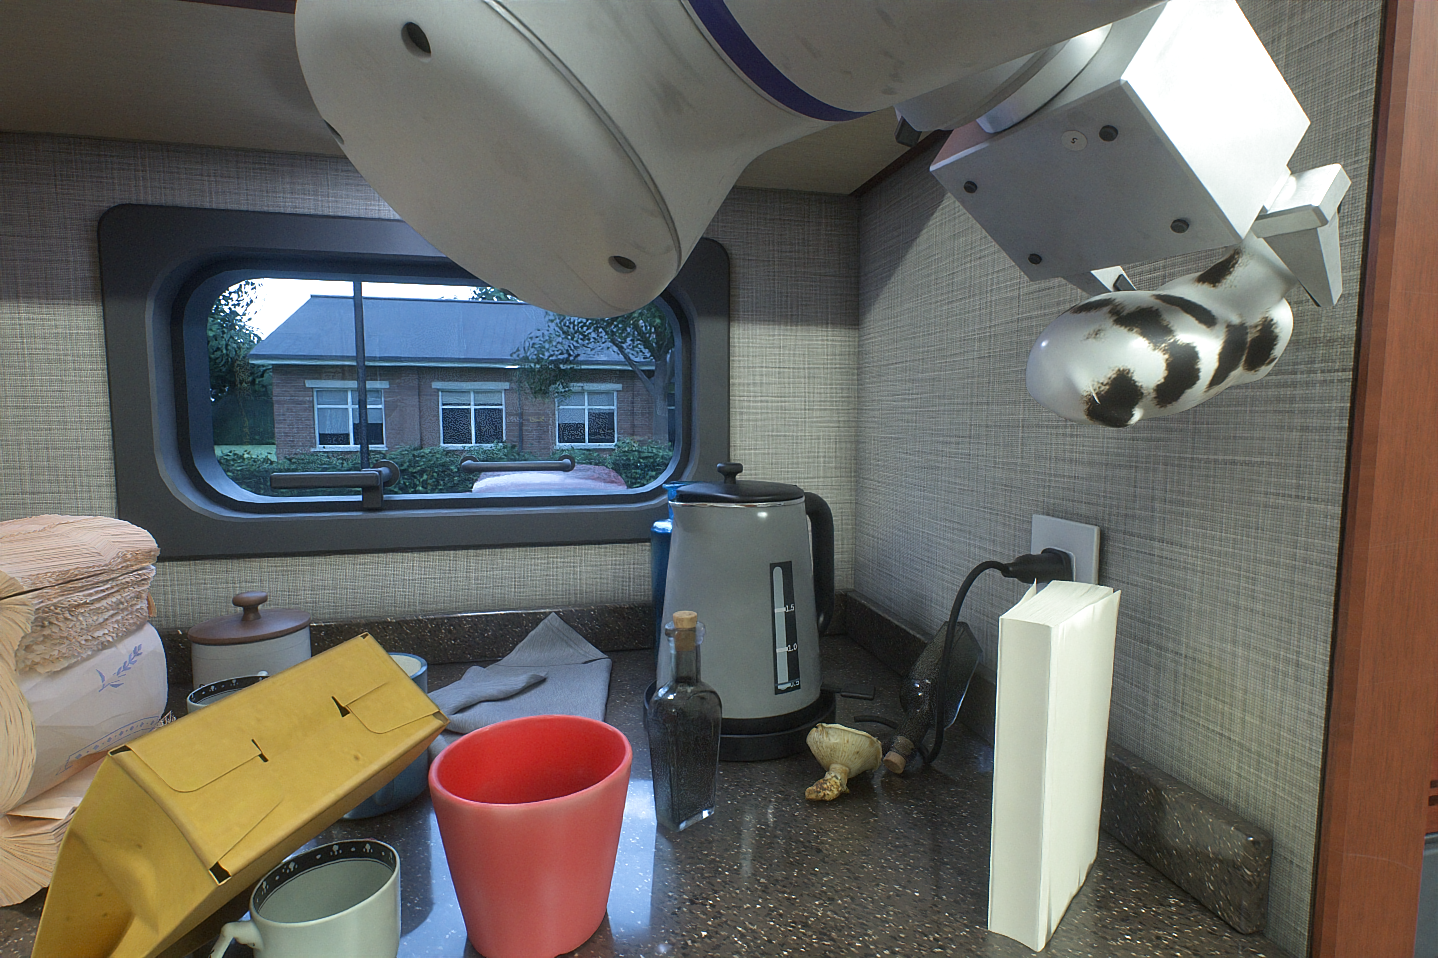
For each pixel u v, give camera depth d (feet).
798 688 1.990
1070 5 0.375
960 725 2.142
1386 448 1.118
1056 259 1.082
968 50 0.422
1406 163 1.078
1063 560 1.723
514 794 1.429
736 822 1.631
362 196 2.516
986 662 2.133
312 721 1.052
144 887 0.934
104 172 2.336
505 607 2.753
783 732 1.928
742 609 1.941
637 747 1.997
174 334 2.506
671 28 0.451
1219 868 1.314
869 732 2.094
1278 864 1.272
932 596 2.434
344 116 0.535
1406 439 1.126
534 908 1.175
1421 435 1.133
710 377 2.828
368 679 1.162
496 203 0.543
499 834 1.135
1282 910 1.266
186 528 2.454
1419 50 1.065
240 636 2.022
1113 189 0.902
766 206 2.850
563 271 0.587
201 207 2.407
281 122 2.185
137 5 1.559
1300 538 1.224
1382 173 1.088
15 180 2.284
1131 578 1.586
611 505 2.858
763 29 0.432
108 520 1.602
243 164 2.424
